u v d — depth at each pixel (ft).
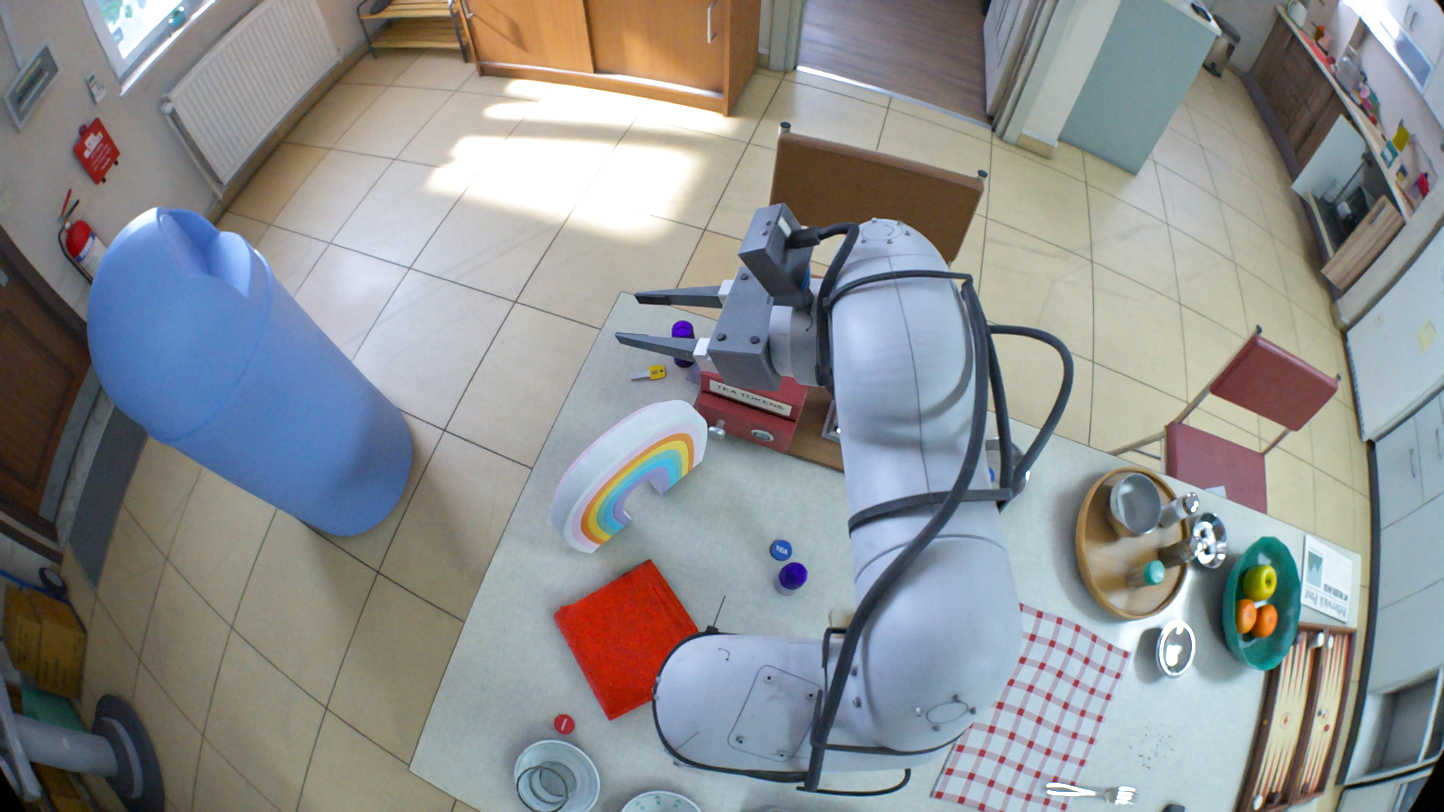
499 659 2.319
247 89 6.039
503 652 2.335
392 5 7.622
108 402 5.375
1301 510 4.875
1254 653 2.115
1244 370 3.045
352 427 4.178
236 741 3.761
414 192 6.762
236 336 2.765
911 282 1.040
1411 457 3.737
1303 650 2.072
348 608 4.565
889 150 7.078
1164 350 5.873
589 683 2.247
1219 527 2.484
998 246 6.435
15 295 3.232
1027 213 6.701
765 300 1.451
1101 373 5.718
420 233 6.450
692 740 0.905
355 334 5.841
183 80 4.780
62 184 3.460
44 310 3.939
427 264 6.243
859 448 1.023
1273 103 8.491
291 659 4.274
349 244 6.415
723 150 6.993
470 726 2.172
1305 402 2.942
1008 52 6.583
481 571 4.805
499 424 5.413
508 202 6.630
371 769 3.897
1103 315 6.059
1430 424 3.377
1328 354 5.964
